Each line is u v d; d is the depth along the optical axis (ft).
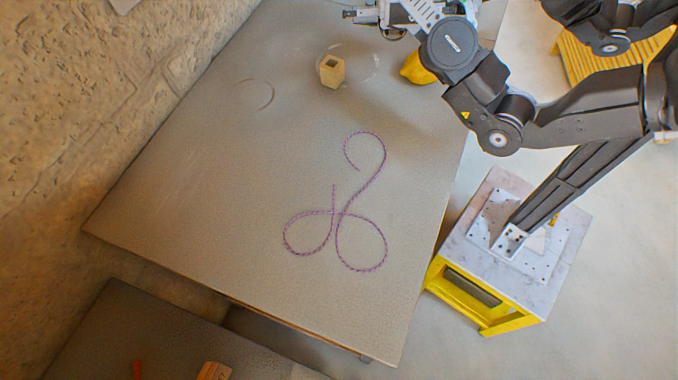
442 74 1.507
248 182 2.153
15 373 1.958
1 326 1.797
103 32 1.795
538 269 3.096
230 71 2.586
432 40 1.404
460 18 1.376
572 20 2.021
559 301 4.507
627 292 4.545
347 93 2.468
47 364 2.144
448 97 1.551
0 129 1.506
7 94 1.489
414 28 1.611
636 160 5.455
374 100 2.436
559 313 4.440
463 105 1.515
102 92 1.900
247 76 2.559
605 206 5.105
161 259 1.938
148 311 2.289
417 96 2.447
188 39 2.358
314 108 2.411
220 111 2.413
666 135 1.223
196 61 2.503
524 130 1.464
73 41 1.678
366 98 2.445
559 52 6.499
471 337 4.327
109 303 2.315
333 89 2.487
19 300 1.840
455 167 2.181
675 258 4.741
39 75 1.585
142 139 2.268
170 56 2.264
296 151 2.251
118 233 2.012
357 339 1.739
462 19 1.377
